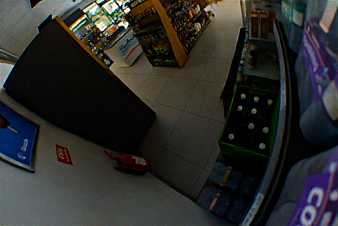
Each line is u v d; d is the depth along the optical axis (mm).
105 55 4391
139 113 1600
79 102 951
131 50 3115
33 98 586
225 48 2023
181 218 584
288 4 126
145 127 1753
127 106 1421
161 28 1820
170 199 842
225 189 912
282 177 109
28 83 525
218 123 1413
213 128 1411
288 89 160
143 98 2284
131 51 3125
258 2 512
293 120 136
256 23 386
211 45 2244
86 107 1019
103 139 1243
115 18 4068
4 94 336
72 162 544
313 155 92
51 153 446
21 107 479
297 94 148
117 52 2809
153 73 2578
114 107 1281
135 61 3374
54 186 279
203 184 1124
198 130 1488
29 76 520
